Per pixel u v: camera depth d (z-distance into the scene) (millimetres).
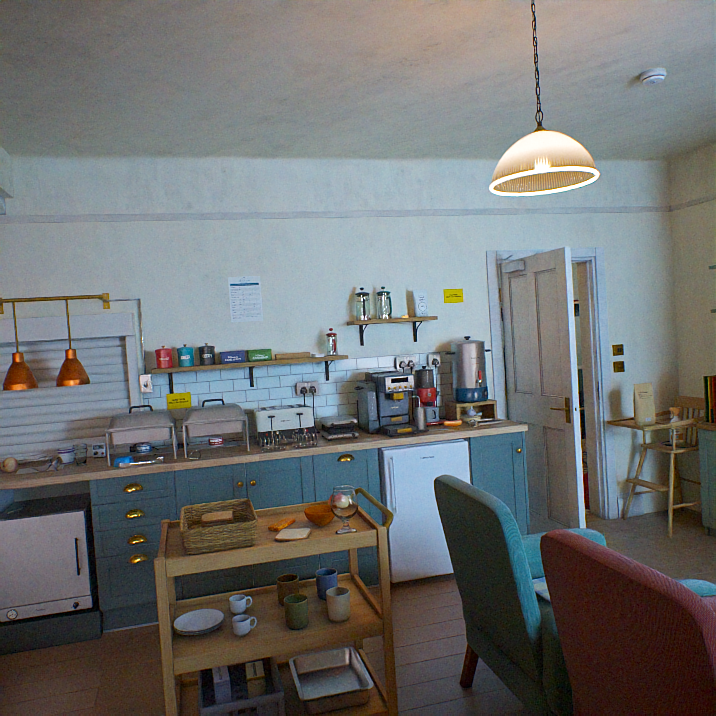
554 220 4697
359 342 4337
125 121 3324
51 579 3347
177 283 4028
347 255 4305
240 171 4115
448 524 2509
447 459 3858
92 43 2463
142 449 3609
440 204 4468
